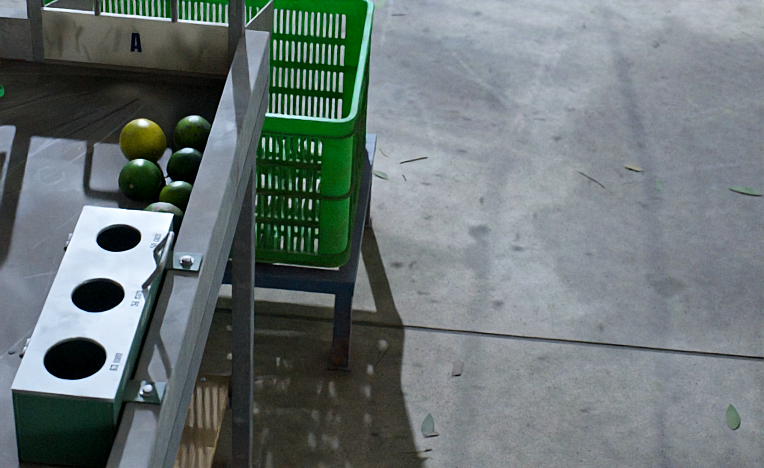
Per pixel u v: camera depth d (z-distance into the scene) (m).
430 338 2.855
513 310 2.937
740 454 2.655
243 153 2.043
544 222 3.177
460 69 3.659
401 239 3.098
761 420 2.729
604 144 3.432
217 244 1.870
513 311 2.935
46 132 2.095
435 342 2.847
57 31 2.225
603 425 2.694
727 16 3.963
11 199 1.966
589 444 2.653
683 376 2.813
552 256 3.084
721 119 3.550
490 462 2.602
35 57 2.242
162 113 2.153
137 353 1.646
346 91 2.977
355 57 2.937
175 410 1.654
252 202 2.237
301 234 2.742
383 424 2.661
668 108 3.575
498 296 2.969
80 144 2.077
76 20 2.214
